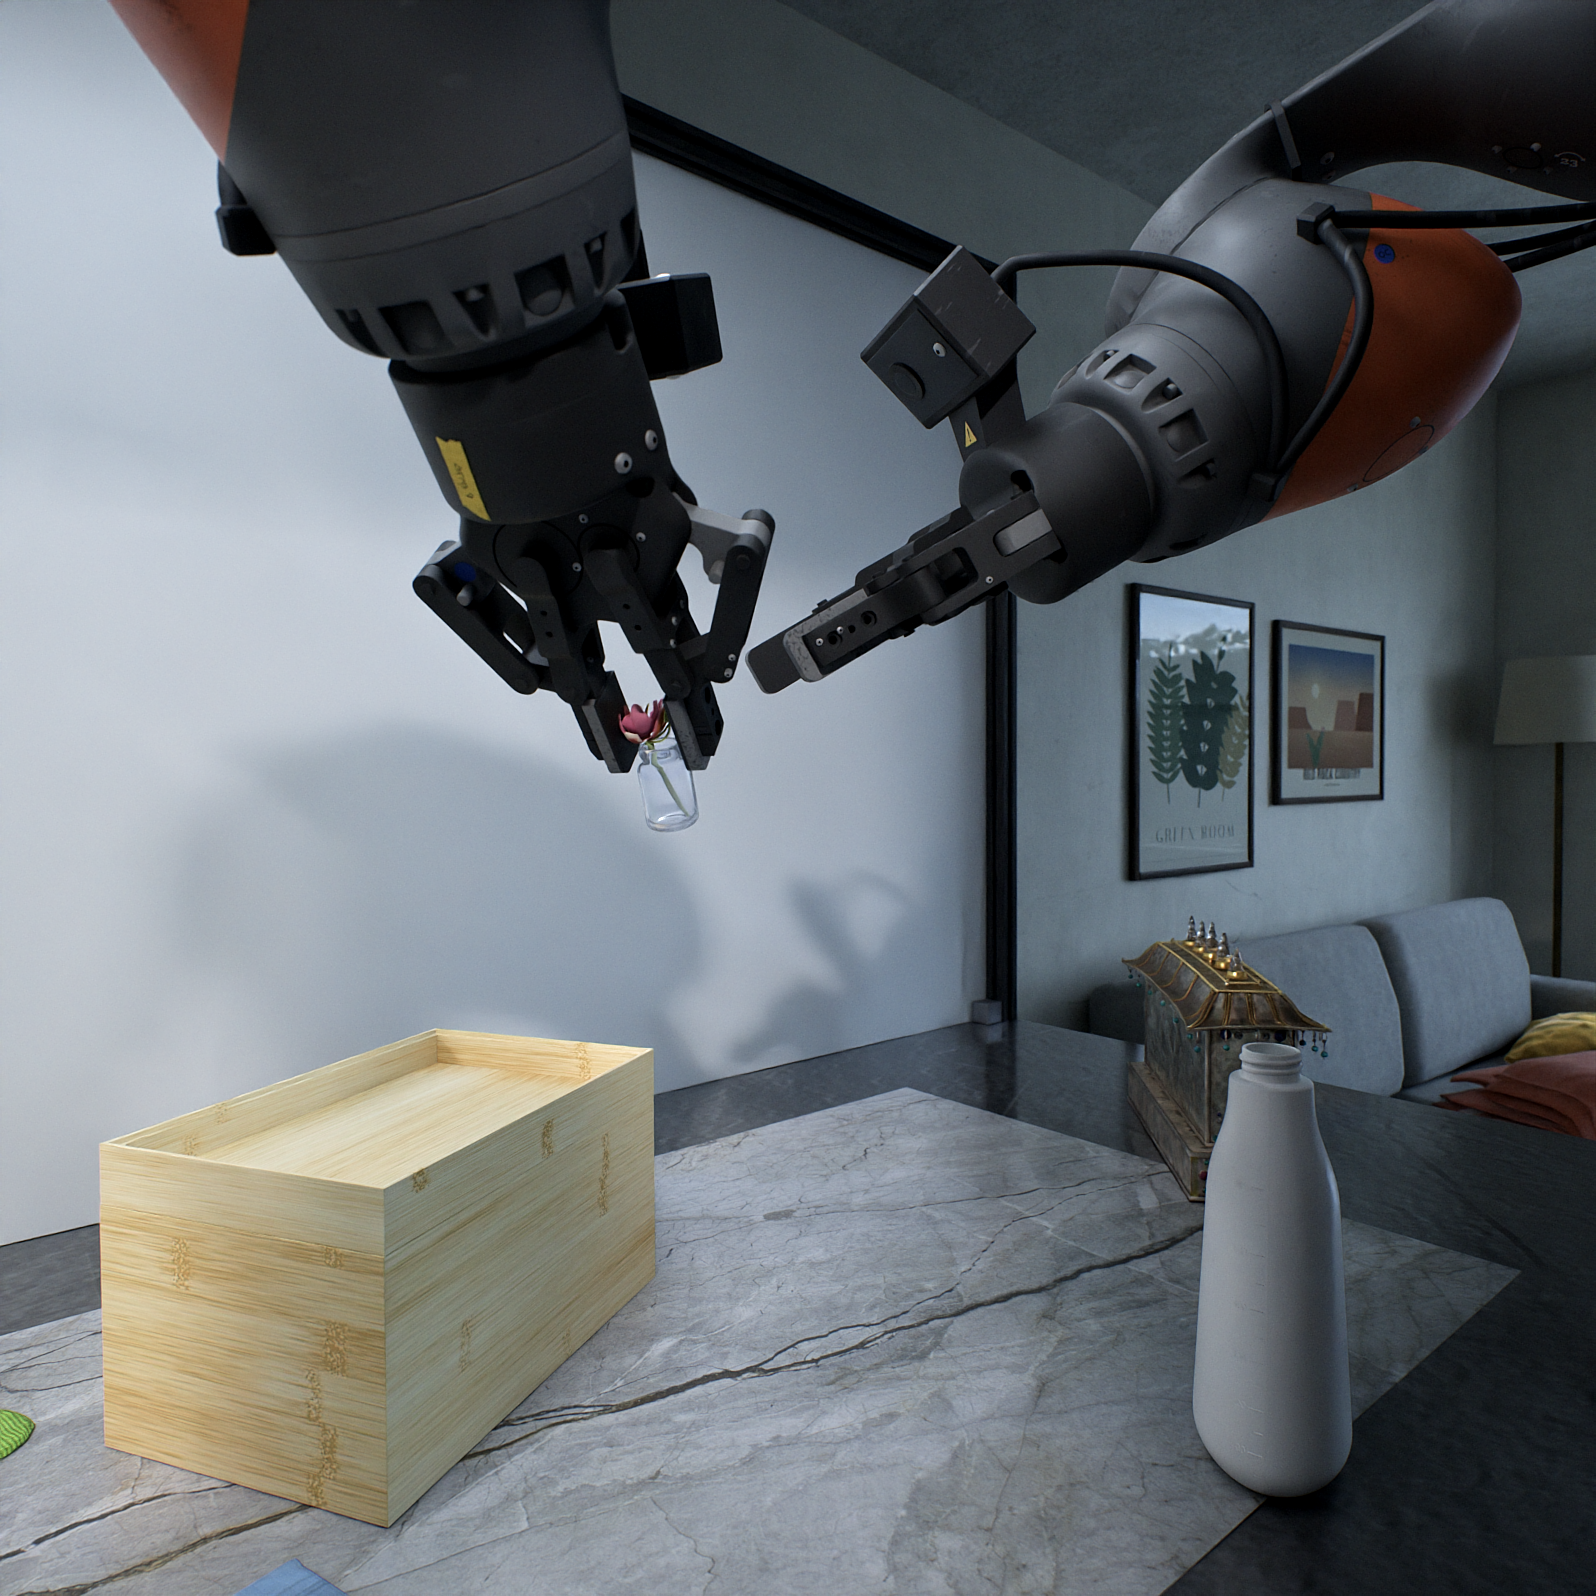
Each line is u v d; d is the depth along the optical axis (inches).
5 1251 30.15
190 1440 20.52
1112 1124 40.39
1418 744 130.36
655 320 15.24
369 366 36.59
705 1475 20.37
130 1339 21.00
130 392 32.16
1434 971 103.82
